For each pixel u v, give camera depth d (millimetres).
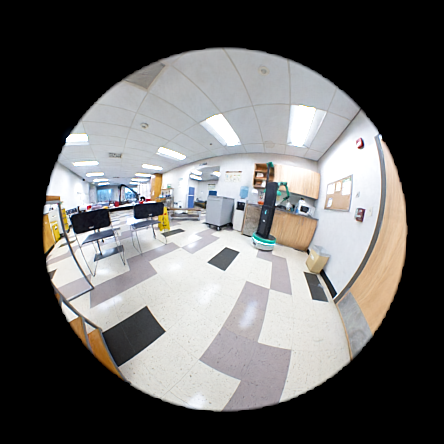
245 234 2442
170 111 648
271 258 1486
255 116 844
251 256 1512
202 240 1884
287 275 1054
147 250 1181
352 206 496
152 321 353
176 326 392
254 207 2161
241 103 602
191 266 1099
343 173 573
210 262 1244
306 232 1678
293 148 1413
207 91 378
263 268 1214
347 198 580
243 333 411
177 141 1739
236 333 412
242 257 1460
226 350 283
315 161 1428
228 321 510
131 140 1007
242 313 584
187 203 4280
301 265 1269
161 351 176
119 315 236
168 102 433
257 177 2267
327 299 513
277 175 1914
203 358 213
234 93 418
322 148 869
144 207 918
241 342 341
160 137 1369
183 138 1641
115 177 3235
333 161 747
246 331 426
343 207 684
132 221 2361
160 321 382
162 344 226
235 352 269
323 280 830
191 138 1686
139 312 365
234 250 1656
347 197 577
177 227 2433
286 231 1931
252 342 335
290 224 1850
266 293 793
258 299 725
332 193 961
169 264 1038
